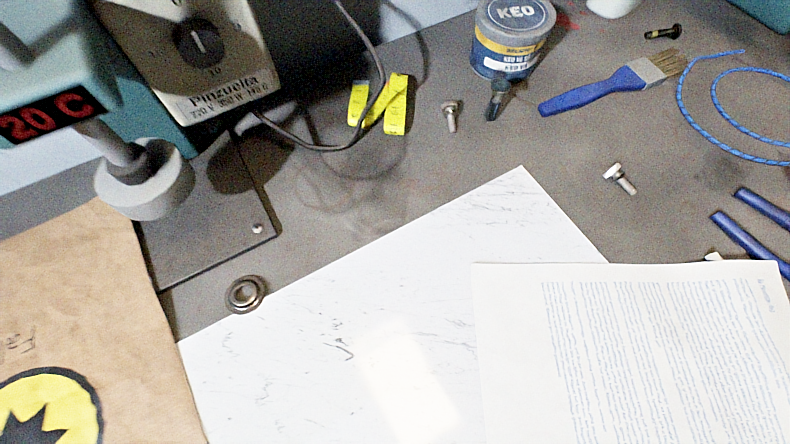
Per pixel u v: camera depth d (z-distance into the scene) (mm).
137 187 287
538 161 405
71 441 287
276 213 381
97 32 238
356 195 389
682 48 484
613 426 287
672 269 346
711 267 339
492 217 372
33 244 367
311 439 287
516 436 285
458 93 453
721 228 362
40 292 345
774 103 439
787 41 488
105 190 286
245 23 305
